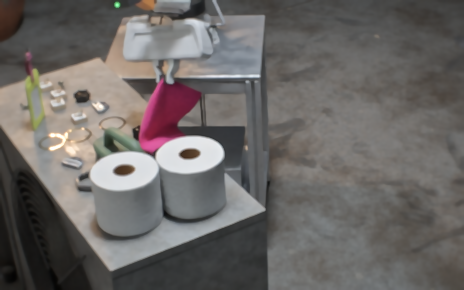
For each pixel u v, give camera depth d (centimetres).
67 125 194.2
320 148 320.6
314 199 295.1
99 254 156.8
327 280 261.3
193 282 164.6
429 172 305.2
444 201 290.9
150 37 181.6
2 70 382.9
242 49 254.9
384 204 291.1
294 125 334.4
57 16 428.0
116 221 159.1
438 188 297.2
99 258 156.7
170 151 164.9
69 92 206.7
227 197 169.6
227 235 163.7
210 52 176.6
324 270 265.1
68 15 428.3
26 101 204.1
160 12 179.8
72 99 203.8
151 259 156.7
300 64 374.9
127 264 154.4
